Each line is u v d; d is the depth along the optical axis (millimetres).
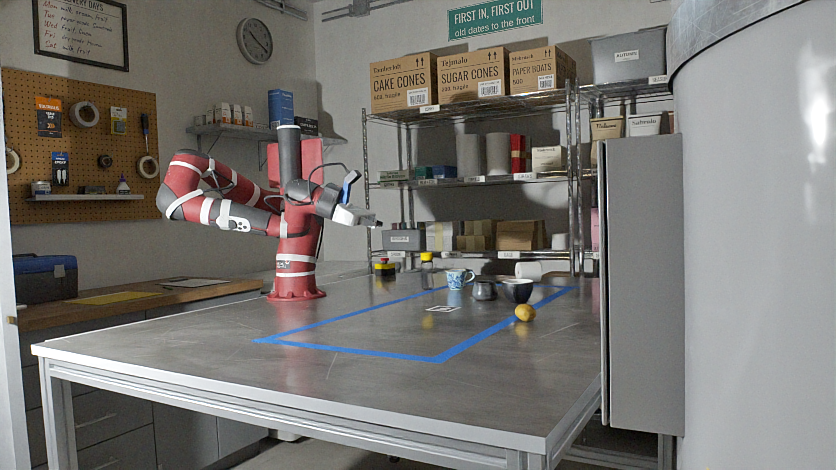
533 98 2835
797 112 245
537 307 1656
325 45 4100
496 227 3231
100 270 2722
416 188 3809
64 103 2544
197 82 3231
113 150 2755
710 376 322
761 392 274
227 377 1051
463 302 1796
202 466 2503
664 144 366
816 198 238
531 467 748
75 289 2363
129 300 2233
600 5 3157
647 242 375
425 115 3436
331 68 4087
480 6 3502
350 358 1160
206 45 3286
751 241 278
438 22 3651
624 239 382
